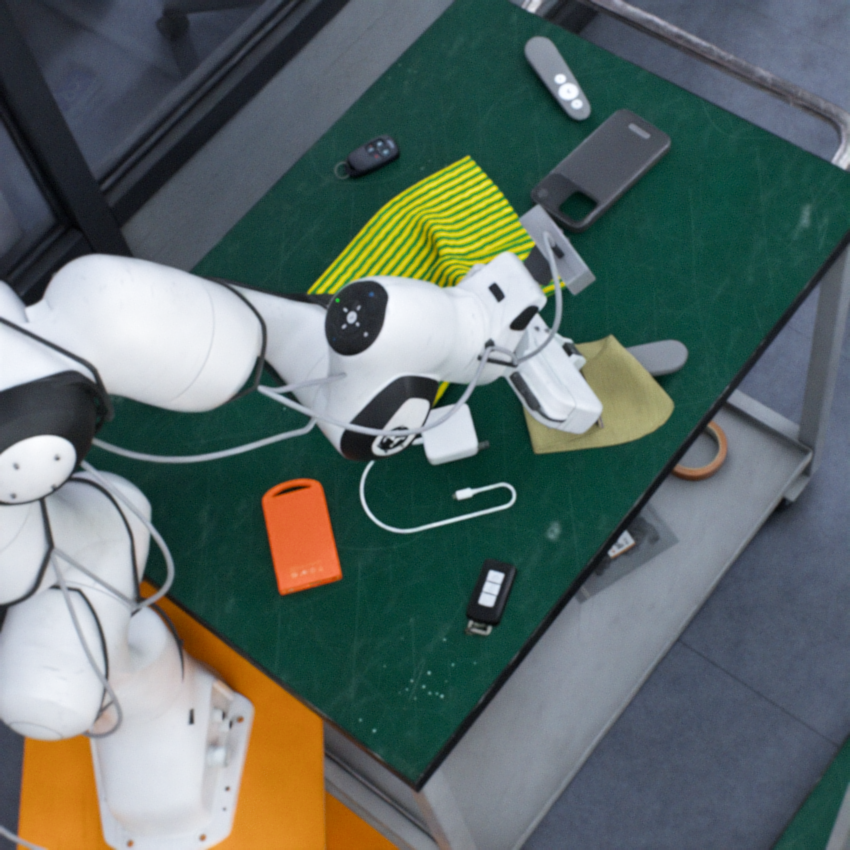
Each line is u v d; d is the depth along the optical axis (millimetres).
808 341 2604
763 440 2299
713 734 2292
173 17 3094
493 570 1579
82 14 3197
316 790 1671
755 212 1775
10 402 1113
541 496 1629
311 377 1453
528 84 1910
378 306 1368
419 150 1879
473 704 1526
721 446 2281
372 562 1615
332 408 1428
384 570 1609
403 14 2540
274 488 1662
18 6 3233
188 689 1614
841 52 2904
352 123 1913
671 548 2232
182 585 1628
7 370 1131
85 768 1715
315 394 1448
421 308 1388
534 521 1616
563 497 1626
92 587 1404
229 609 1608
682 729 2302
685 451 1659
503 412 1685
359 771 2123
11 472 1118
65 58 3140
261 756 1698
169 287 1211
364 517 1642
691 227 1776
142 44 3132
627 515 1607
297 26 2273
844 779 1445
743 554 2428
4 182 2994
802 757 2259
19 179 2993
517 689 2155
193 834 1654
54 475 1142
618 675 2147
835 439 2508
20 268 2094
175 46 3118
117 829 1667
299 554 1618
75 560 1352
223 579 1626
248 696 1734
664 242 1770
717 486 2271
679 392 1671
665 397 1654
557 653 2174
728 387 1668
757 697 2312
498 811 2073
